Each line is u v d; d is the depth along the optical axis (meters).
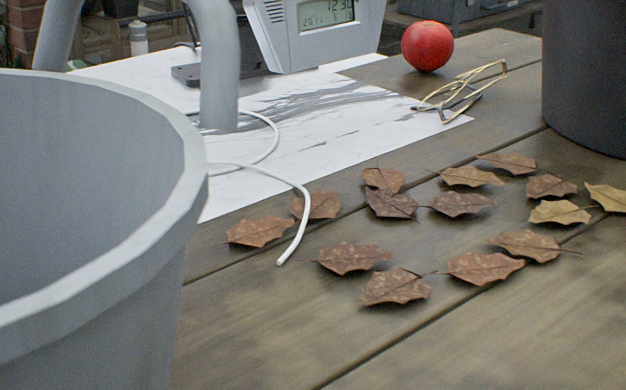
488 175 0.680
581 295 0.527
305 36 0.671
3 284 0.418
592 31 0.696
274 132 0.781
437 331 0.490
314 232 0.601
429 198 0.655
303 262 0.562
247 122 0.805
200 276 0.549
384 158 0.728
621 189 0.673
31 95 0.386
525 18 4.577
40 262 0.412
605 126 0.722
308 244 0.585
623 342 0.481
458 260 0.559
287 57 0.665
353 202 0.647
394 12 3.387
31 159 0.396
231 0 1.022
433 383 0.446
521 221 0.620
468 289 0.533
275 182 0.678
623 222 0.620
